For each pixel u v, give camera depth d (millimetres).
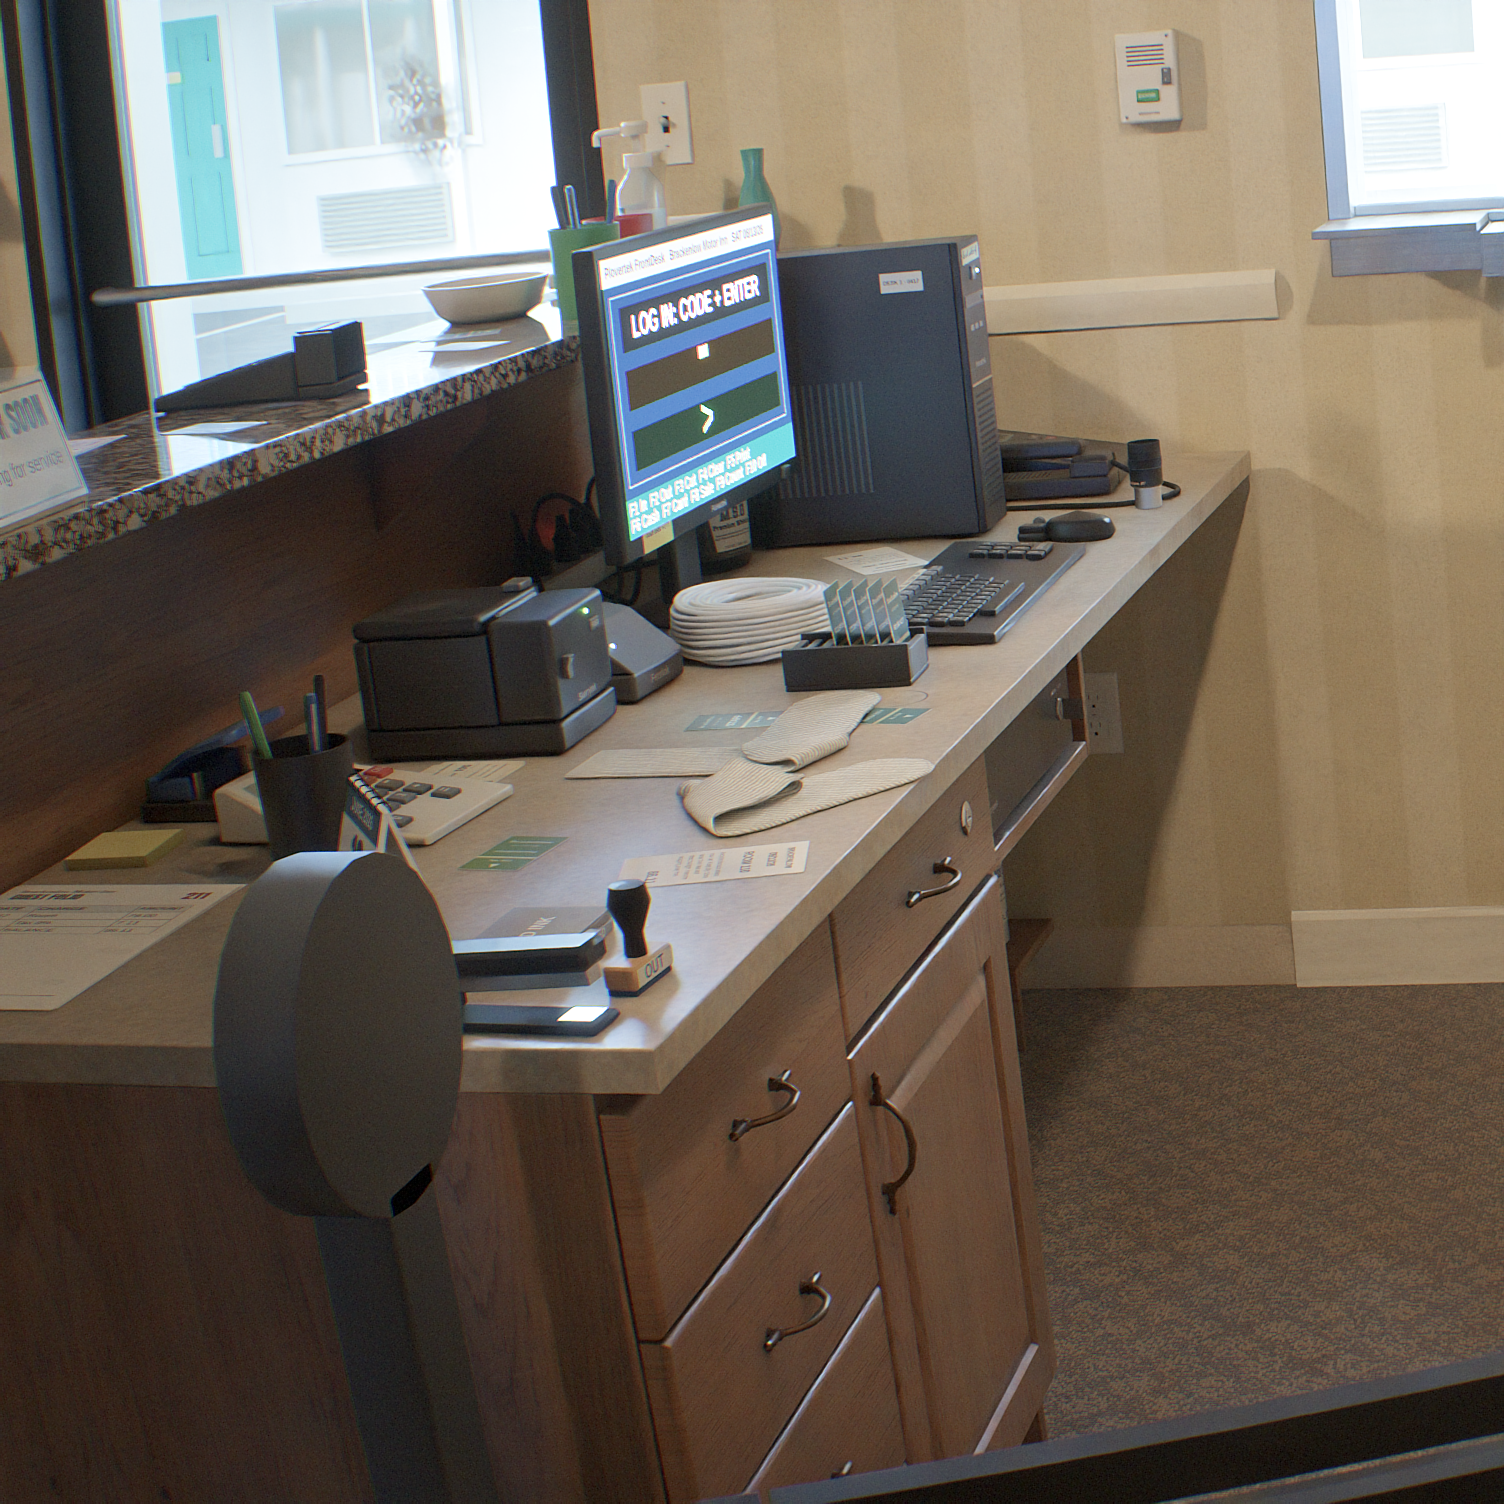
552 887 2045
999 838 2711
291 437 2287
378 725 2427
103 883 2112
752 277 3086
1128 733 3937
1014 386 3840
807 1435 1998
